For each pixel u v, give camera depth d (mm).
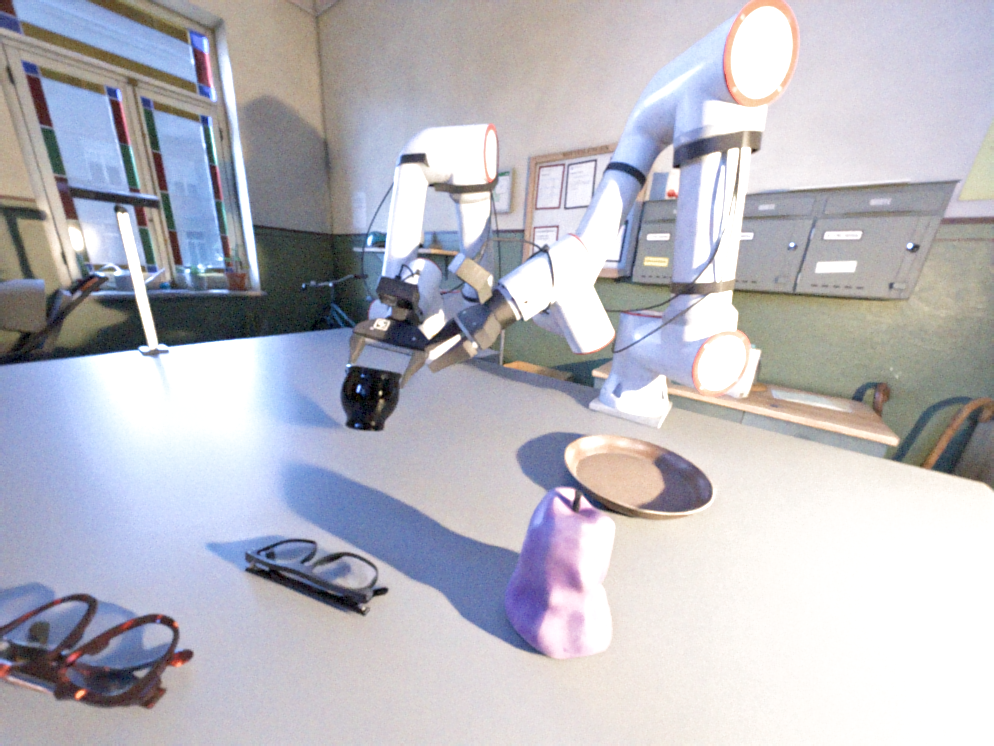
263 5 2578
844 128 1225
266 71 2678
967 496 535
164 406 685
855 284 1194
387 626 294
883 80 1152
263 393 778
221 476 479
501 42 1933
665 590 343
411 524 411
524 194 2031
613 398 764
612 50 1613
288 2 2691
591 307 553
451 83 2187
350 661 267
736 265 1384
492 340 504
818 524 452
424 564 357
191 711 232
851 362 1330
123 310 2350
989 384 1141
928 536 441
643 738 232
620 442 602
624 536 411
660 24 1484
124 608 296
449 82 2195
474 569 354
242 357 1043
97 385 769
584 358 2002
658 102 542
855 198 1159
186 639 275
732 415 1259
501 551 379
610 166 625
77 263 2285
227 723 227
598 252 637
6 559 336
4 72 1932
